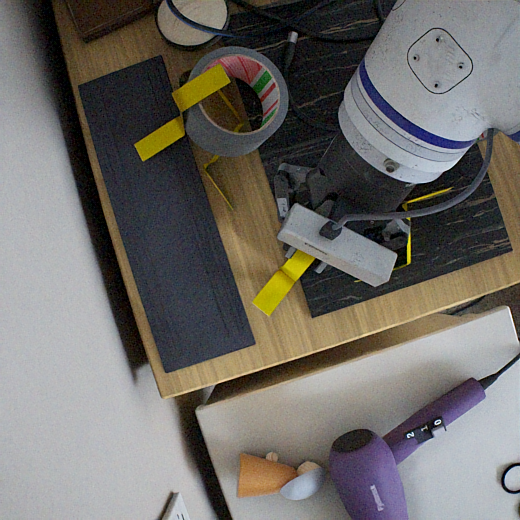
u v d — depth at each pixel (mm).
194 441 769
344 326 571
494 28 277
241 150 536
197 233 568
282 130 575
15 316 353
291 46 565
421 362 719
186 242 569
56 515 313
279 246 573
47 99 565
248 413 716
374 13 580
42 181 483
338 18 580
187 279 568
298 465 714
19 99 476
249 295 572
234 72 553
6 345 328
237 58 520
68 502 335
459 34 289
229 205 575
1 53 455
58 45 670
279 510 711
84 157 657
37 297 400
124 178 570
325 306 569
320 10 580
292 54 567
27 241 411
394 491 640
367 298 569
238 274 572
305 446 715
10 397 311
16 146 440
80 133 669
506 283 573
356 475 628
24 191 433
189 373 569
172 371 565
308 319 571
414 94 328
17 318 355
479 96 314
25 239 408
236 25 579
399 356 719
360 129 370
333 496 712
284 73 568
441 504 712
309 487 665
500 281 573
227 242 573
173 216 570
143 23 582
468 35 286
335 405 717
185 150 573
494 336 720
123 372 554
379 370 718
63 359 412
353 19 580
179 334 566
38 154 492
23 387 332
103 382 485
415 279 570
